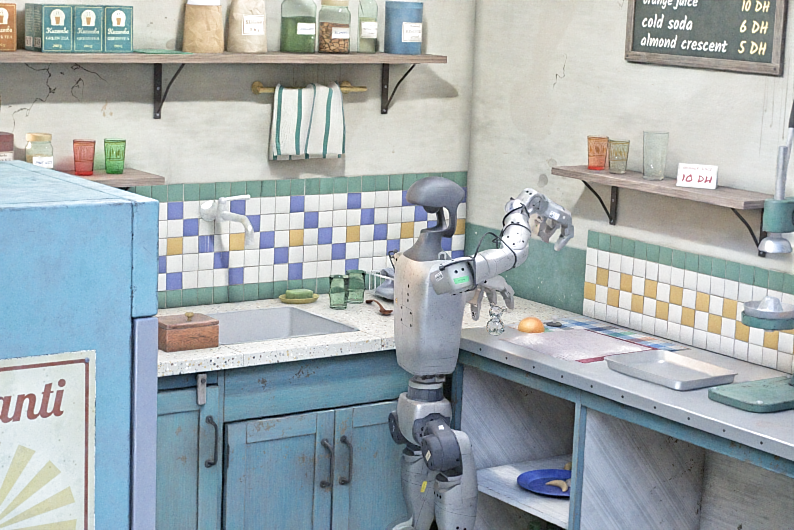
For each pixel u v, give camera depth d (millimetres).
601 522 4233
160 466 4113
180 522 4173
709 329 4389
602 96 4680
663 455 4323
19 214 2387
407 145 5063
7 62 4085
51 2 4336
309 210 4892
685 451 4368
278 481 4323
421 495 4318
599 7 4665
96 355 2494
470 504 4105
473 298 4406
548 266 4923
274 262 4853
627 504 4276
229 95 4683
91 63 4428
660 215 4522
